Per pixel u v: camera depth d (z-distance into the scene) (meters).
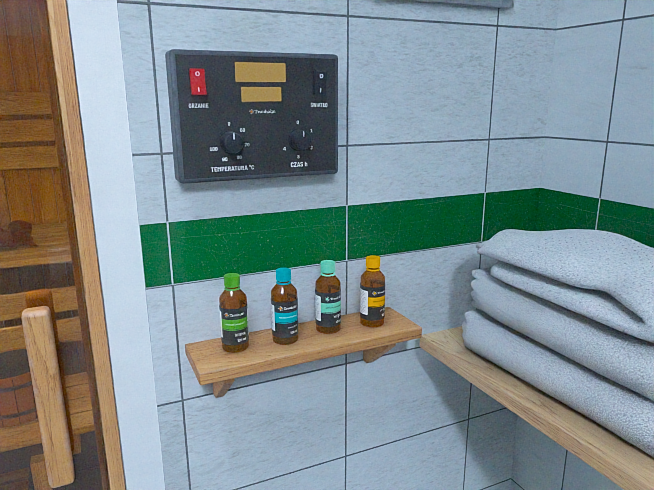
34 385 0.755
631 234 0.935
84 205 0.760
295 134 0.797
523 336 0.834
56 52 0.702
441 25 0.923
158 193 0.794
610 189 0.962
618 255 0.734
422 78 0.933
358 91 0.888
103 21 0.719
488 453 1.239
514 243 0.833
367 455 1.087
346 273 0.963
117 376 0.842
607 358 0.674
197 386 0.894
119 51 0.736
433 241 1.027
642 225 0.915
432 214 1.011
